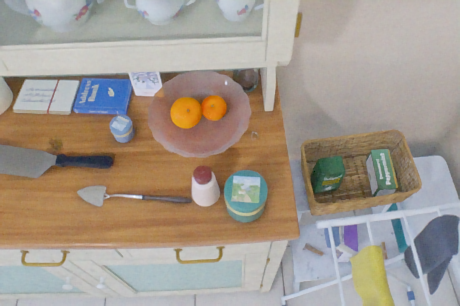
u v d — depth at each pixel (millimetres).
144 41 626
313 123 1406
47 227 761
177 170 879
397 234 1467
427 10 1044
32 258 862
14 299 1336
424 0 1016
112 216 792
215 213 813
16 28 692
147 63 659
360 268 756
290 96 1268
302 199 1222
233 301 1399
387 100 1349
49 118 951
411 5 1024
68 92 995
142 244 756
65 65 644
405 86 1299
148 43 628
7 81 1022
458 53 1200
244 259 991
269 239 784
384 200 1144
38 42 671
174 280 1162
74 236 754
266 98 967
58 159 845
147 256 884
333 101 1315
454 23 1094
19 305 1323
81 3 657
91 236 757
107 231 768
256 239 780
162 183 854
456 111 1471
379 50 1146
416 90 1325
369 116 1414
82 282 1096
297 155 1579
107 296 1292
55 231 757
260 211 788
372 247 717
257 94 1042
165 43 632
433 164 1521
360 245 1345
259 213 792
